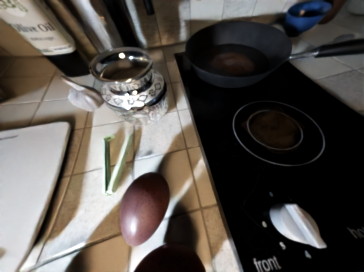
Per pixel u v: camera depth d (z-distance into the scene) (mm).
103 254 170
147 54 196
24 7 263
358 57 332
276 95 285
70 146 252
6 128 280
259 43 366
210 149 227
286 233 155
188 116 276
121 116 213
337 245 162
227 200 185
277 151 219
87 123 279
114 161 231
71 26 364
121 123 276
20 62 395
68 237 182
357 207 179
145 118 217
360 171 200
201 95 300
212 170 208
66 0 198
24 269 173
